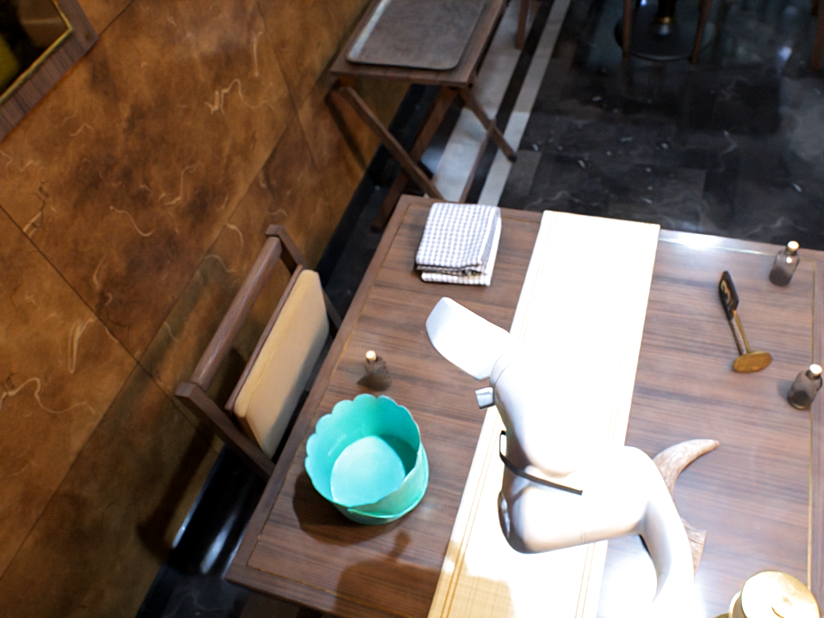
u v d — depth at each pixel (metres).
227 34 1.749
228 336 1.325
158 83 1.549
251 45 1.852
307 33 2.111
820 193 2.457
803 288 1.357
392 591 1.121
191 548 1.967
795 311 1.329
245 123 1.887
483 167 2.756
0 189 1.226
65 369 1.437
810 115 2.693
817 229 2.366
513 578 1.108
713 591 1.061
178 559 1.915
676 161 2.639
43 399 1.396
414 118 2.990
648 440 1.215
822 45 2.753
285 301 1.460
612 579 1.089
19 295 1.301
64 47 1.274
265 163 2.014
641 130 2.764
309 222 2.329
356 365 1.385
